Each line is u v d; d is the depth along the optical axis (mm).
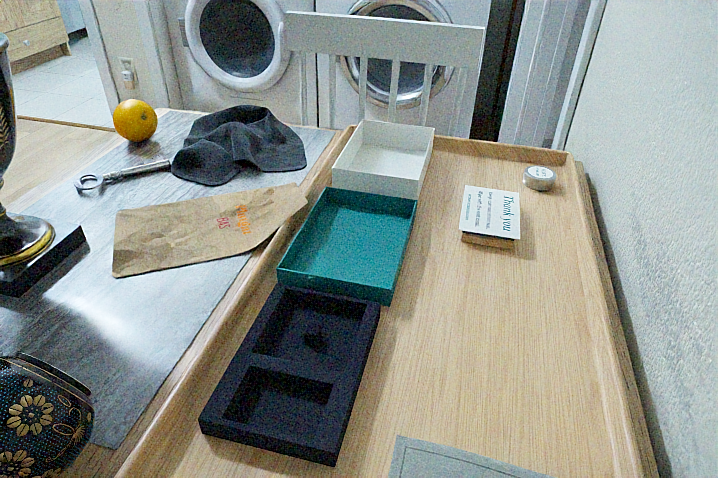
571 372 436
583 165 814
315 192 658
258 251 577
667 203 462
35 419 310
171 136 815
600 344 452
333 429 364
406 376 429
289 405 397
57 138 2450
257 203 655
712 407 336
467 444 379
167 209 638
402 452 371
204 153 726
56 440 319
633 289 511
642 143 555
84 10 2113
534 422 395
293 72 2157
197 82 2300
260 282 515
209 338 429
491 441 381
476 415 399
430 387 420
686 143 443
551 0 1628
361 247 571
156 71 2197
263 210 641
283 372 405
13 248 513
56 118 2642
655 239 476
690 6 485
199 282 529
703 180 401
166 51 2202
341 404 381
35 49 3202
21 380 317
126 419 396
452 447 375
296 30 972
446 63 940
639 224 524
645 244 499
